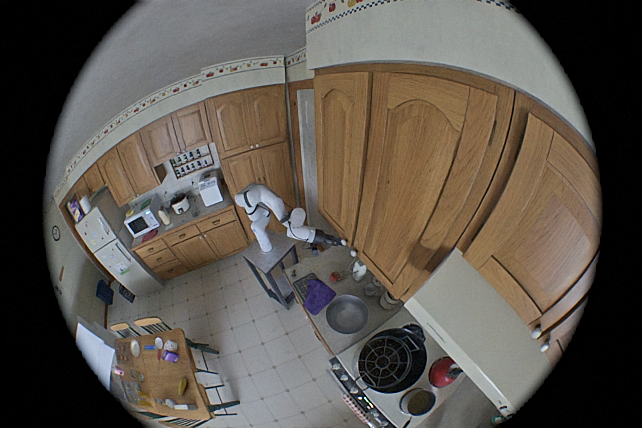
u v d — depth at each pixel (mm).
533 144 106
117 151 863
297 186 2269
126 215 1210
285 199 2293
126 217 1245
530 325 106
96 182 741
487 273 245
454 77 196
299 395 1020
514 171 158
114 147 815
